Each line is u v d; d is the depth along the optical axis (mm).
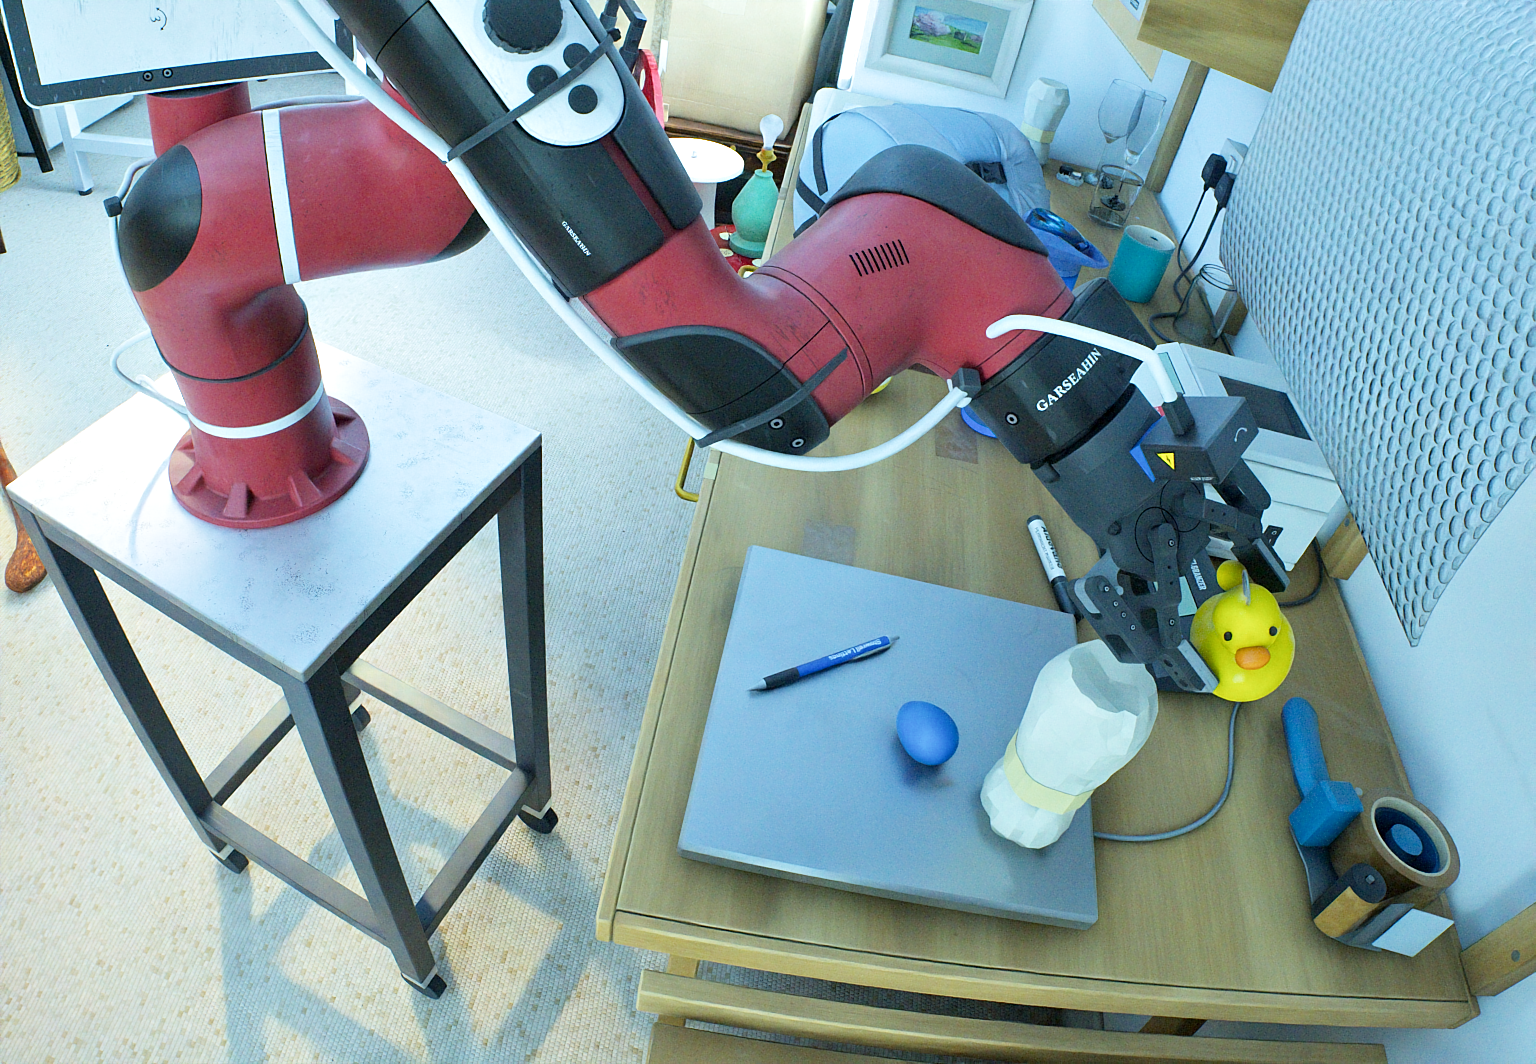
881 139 1020
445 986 1320
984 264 461
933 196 454
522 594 1135
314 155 617
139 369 2243
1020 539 953
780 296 434
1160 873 700
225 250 618
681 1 2571
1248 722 825
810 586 813
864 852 642
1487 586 770
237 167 595
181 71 607
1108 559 507
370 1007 1306
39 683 1563
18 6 518
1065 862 658
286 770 1558
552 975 1400
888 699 740
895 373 529
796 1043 1385
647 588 2005
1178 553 513
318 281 2641
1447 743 785
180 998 1246
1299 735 777
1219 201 1373
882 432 1041
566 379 2470
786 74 2672
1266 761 795
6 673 1560
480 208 381
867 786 681
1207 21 1087
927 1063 688
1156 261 1334
